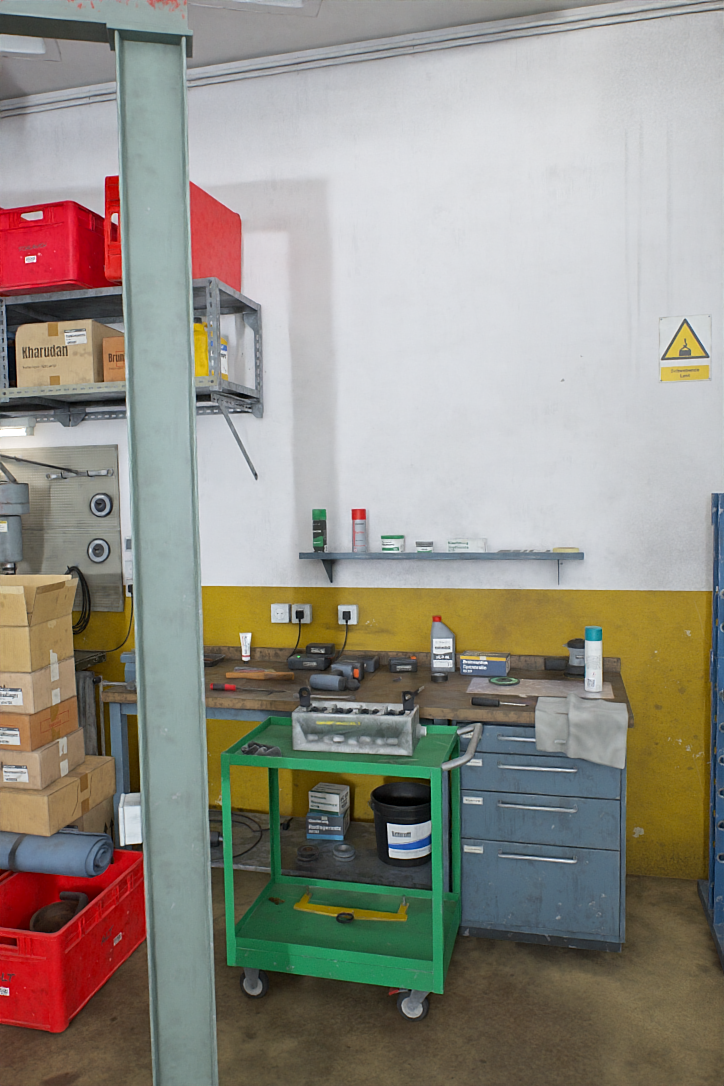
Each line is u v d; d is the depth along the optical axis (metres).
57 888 3.082
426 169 3.456
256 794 3.840
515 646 3.496
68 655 3.123
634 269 3.279
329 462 3.646
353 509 3.523
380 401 3.571
